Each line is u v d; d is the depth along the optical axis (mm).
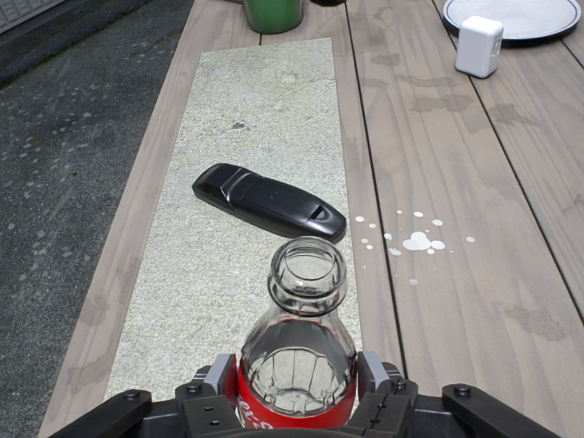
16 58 2703
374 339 405
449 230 475
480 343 390
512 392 360
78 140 2026
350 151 578
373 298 433
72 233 1637
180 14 2814
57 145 2021
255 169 574
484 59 624
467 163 538
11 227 1698
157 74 2338
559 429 338
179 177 582
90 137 2030
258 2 774
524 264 437
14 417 1198
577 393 353
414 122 600
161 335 431
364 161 562
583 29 707
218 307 445
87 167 1885
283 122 633
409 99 636
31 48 2770
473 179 519
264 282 458
